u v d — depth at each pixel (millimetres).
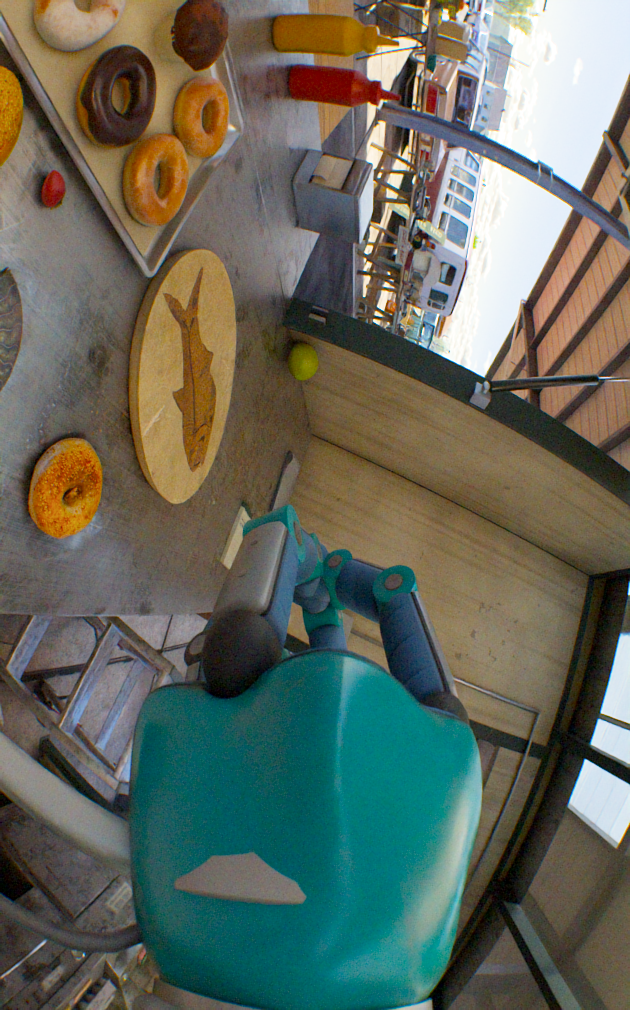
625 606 1043
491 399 729
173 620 2706
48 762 1330
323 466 1446
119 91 200
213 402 576
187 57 206
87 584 413
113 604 483
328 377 1007
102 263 290
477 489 1159
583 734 1035
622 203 794
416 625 93
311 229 706
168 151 268
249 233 538
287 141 522
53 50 116
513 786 1121
